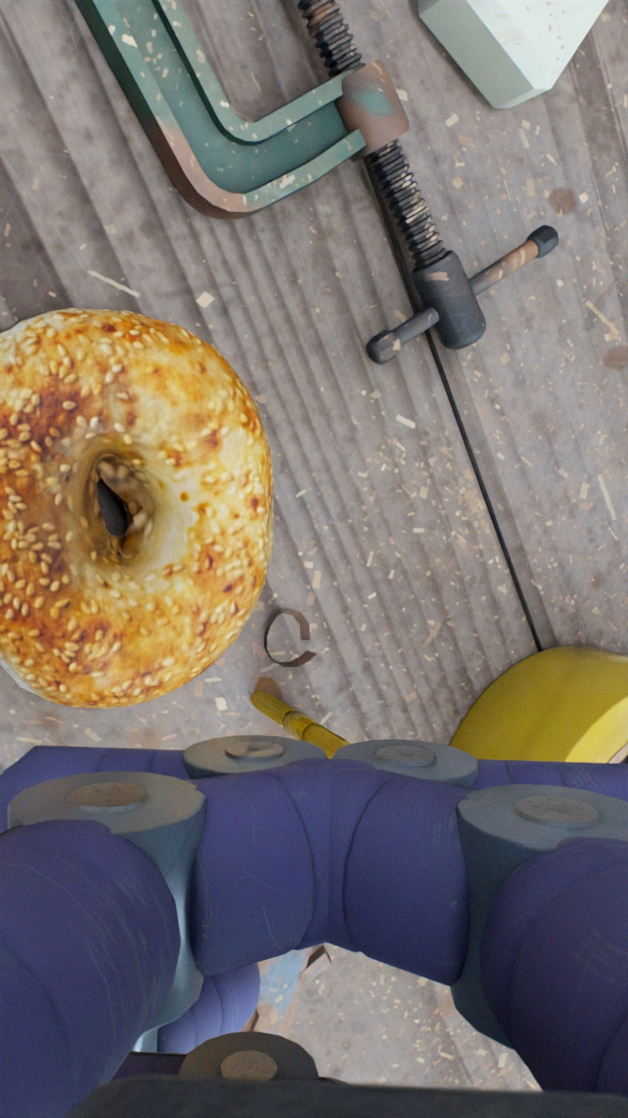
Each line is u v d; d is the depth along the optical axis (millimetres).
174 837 91
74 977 69
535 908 81
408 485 280
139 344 203
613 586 325
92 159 224
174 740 258
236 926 95
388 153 245
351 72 235
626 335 310
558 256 292
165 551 219
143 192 231
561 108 284
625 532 324
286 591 266
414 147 263
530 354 293
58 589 204
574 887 79
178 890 92
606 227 299
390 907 96
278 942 100
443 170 269
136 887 83
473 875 92
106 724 248
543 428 300
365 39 252
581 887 79
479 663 303
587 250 297
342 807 104
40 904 73
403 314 270
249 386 252
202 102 225
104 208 227
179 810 94
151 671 218
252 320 249
